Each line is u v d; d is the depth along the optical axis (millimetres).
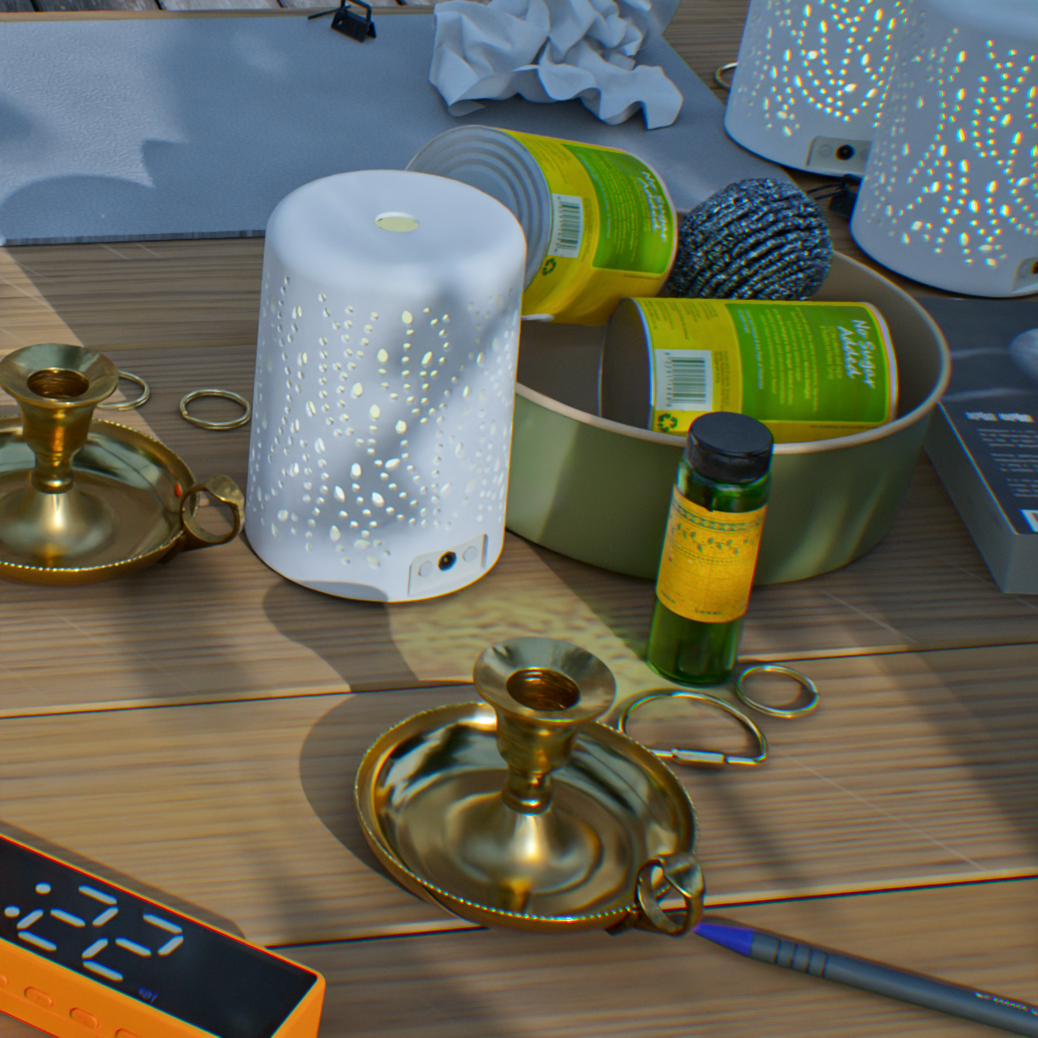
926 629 1061
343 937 886
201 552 1075
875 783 973
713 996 870
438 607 1052
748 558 992
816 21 1385
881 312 1173
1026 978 887
